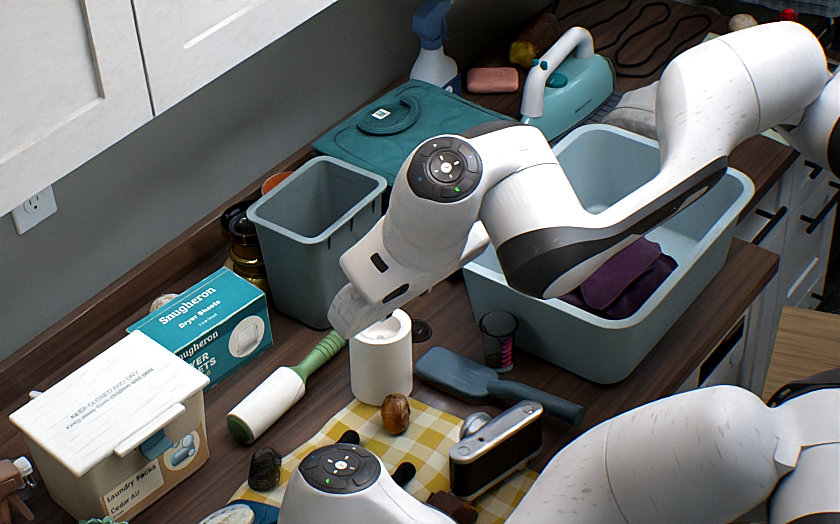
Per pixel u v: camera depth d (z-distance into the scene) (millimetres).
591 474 994
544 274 1298
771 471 931
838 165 1370
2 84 1353
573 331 1687
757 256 1874
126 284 1933
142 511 1660
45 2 1357
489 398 1725
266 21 1591
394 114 2091
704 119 1334
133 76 1468
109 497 1596
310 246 1783
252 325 1826
